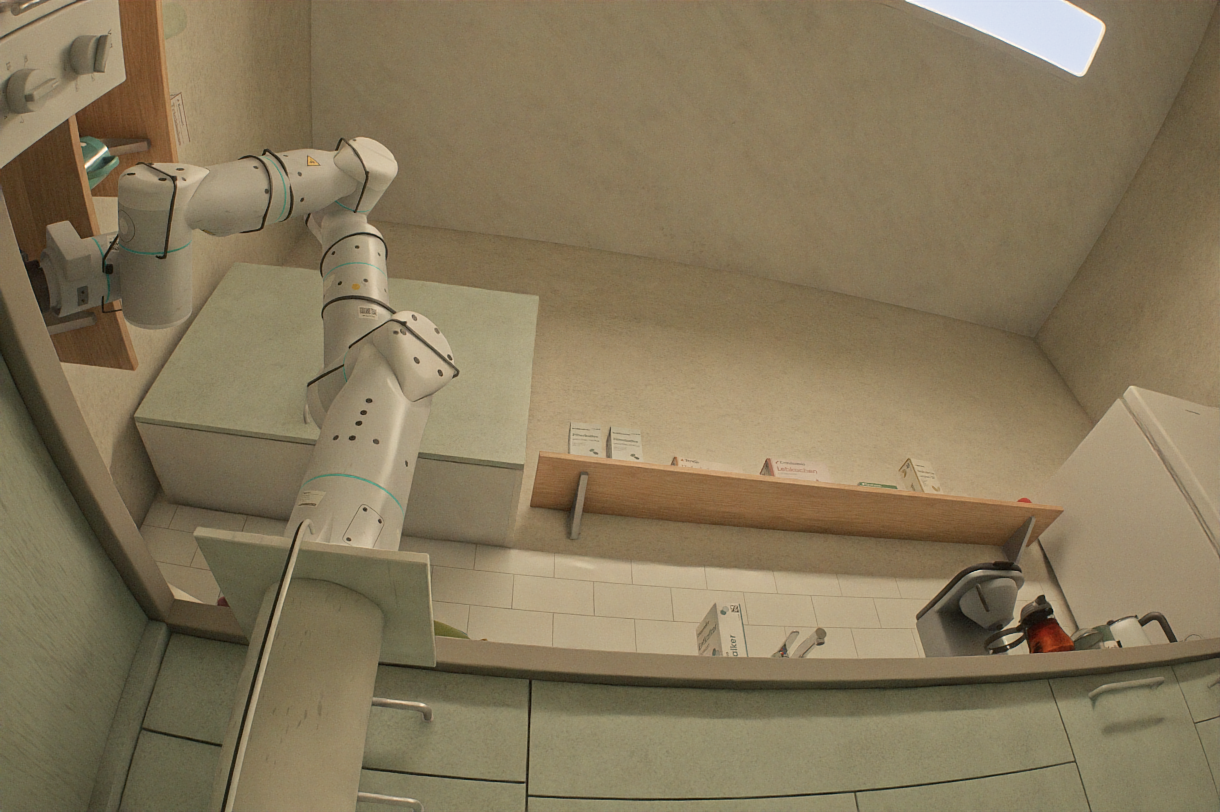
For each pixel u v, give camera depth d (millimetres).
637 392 2226
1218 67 1883
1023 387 2797
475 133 2451
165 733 705
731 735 860
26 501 505
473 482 1515
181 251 764
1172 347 2280
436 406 1548
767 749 853
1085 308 2820
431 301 1827
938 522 1920
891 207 2685
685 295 2710
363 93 2304
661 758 822
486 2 2089
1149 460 1619
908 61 2222
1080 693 987
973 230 2750
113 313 955
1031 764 879
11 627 478
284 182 880
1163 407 1675
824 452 2196
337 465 702
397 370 820
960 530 1957
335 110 2343
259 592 621
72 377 1145
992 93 2283
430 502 1566
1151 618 1405
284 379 1514
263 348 1574
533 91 2339
